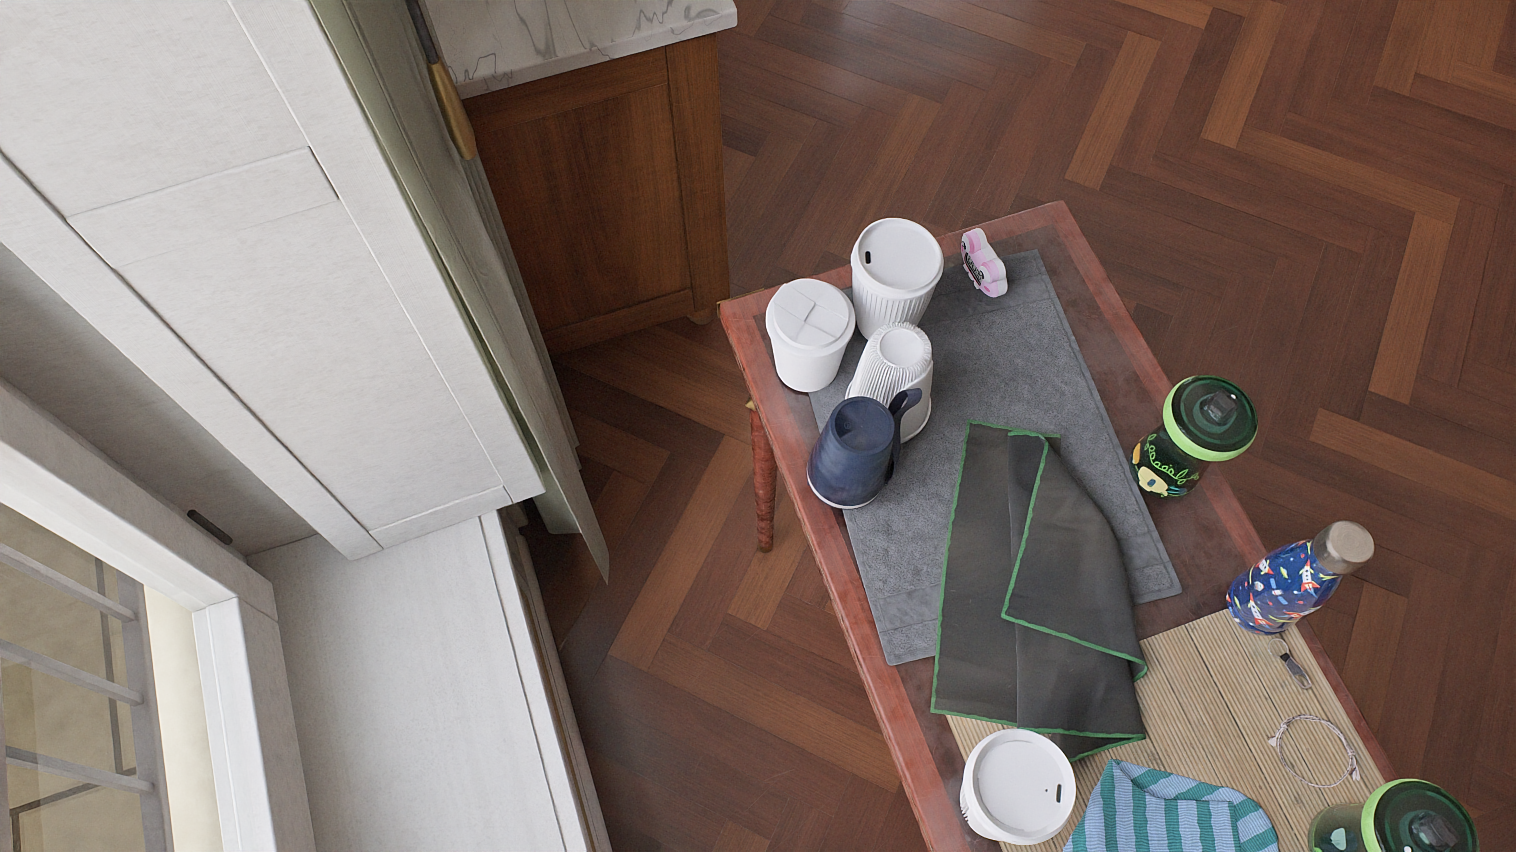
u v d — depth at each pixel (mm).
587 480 1957
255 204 915
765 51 2388
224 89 811
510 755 1459
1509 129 2291
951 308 1221
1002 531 1107
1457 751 1752
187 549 1266
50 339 1054
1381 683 1799
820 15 2433
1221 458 1004
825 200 2217
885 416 1017
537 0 1371
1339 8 2438
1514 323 2090
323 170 914
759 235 2181
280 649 1466
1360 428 1996
